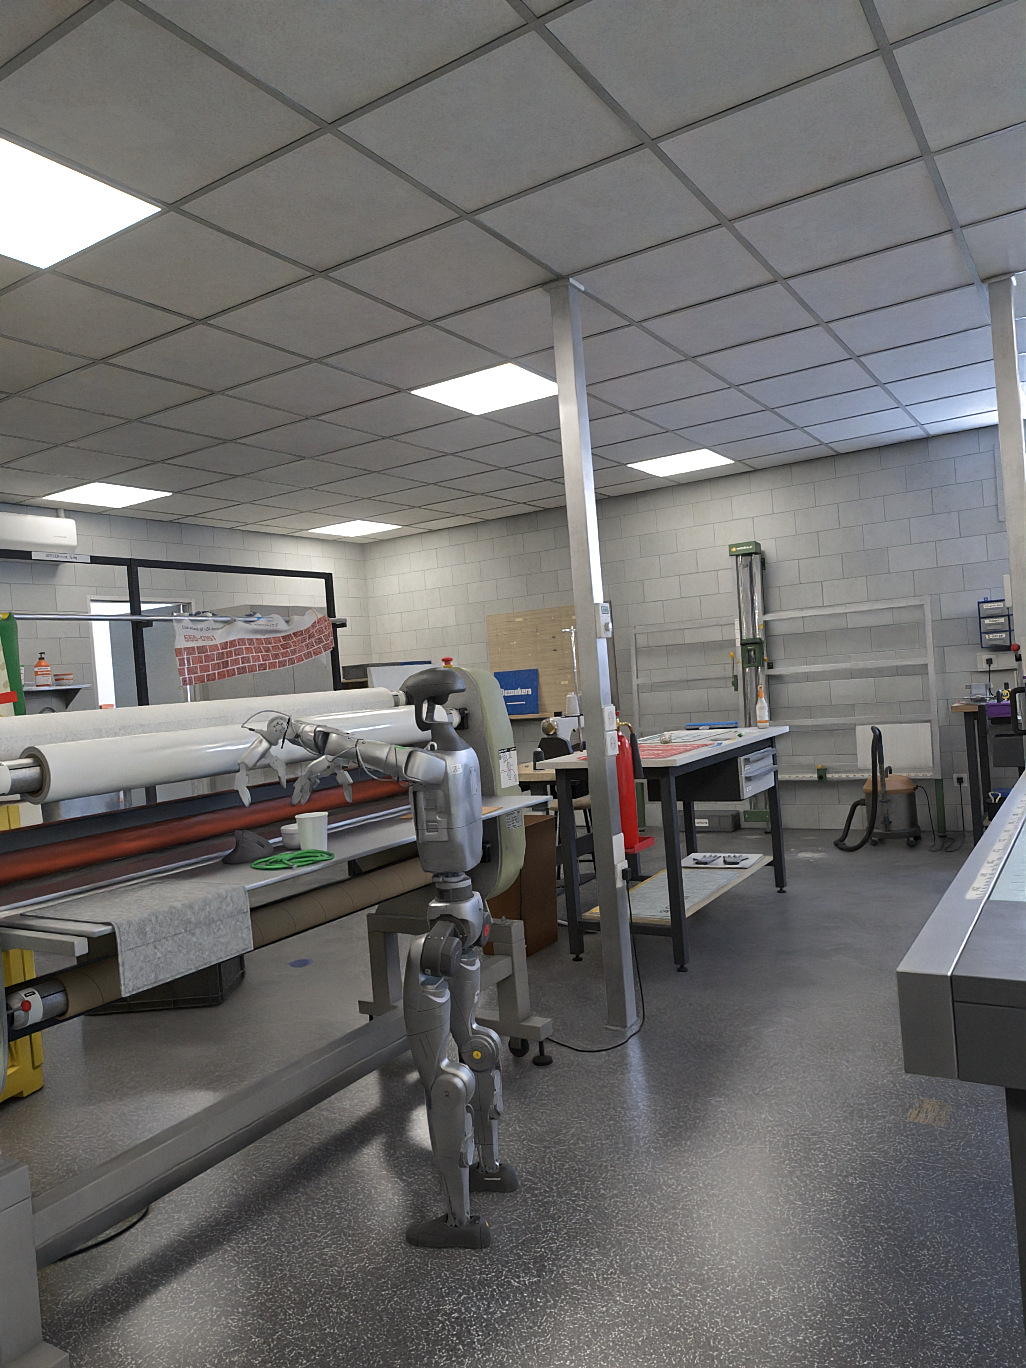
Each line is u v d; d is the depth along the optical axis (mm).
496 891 3240
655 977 3971
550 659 8111
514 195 2790
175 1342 1942
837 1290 1937
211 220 2799
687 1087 2916
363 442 5441
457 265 3234
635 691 7593
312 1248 2231
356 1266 2147
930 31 2199
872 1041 3148
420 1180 2496
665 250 3248
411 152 2527
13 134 2308
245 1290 2093
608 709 3432
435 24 2046
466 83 2256
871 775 6595
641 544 7677
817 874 5587
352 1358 1853
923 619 6591
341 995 4068
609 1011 3457
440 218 2897
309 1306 2021
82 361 3841
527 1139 2670
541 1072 3113
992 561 6350
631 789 3543
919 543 6582
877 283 3696
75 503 6424
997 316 3725
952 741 6531
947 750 6550
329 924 5331
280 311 3498
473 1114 2233
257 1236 2299
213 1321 1998
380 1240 2240
